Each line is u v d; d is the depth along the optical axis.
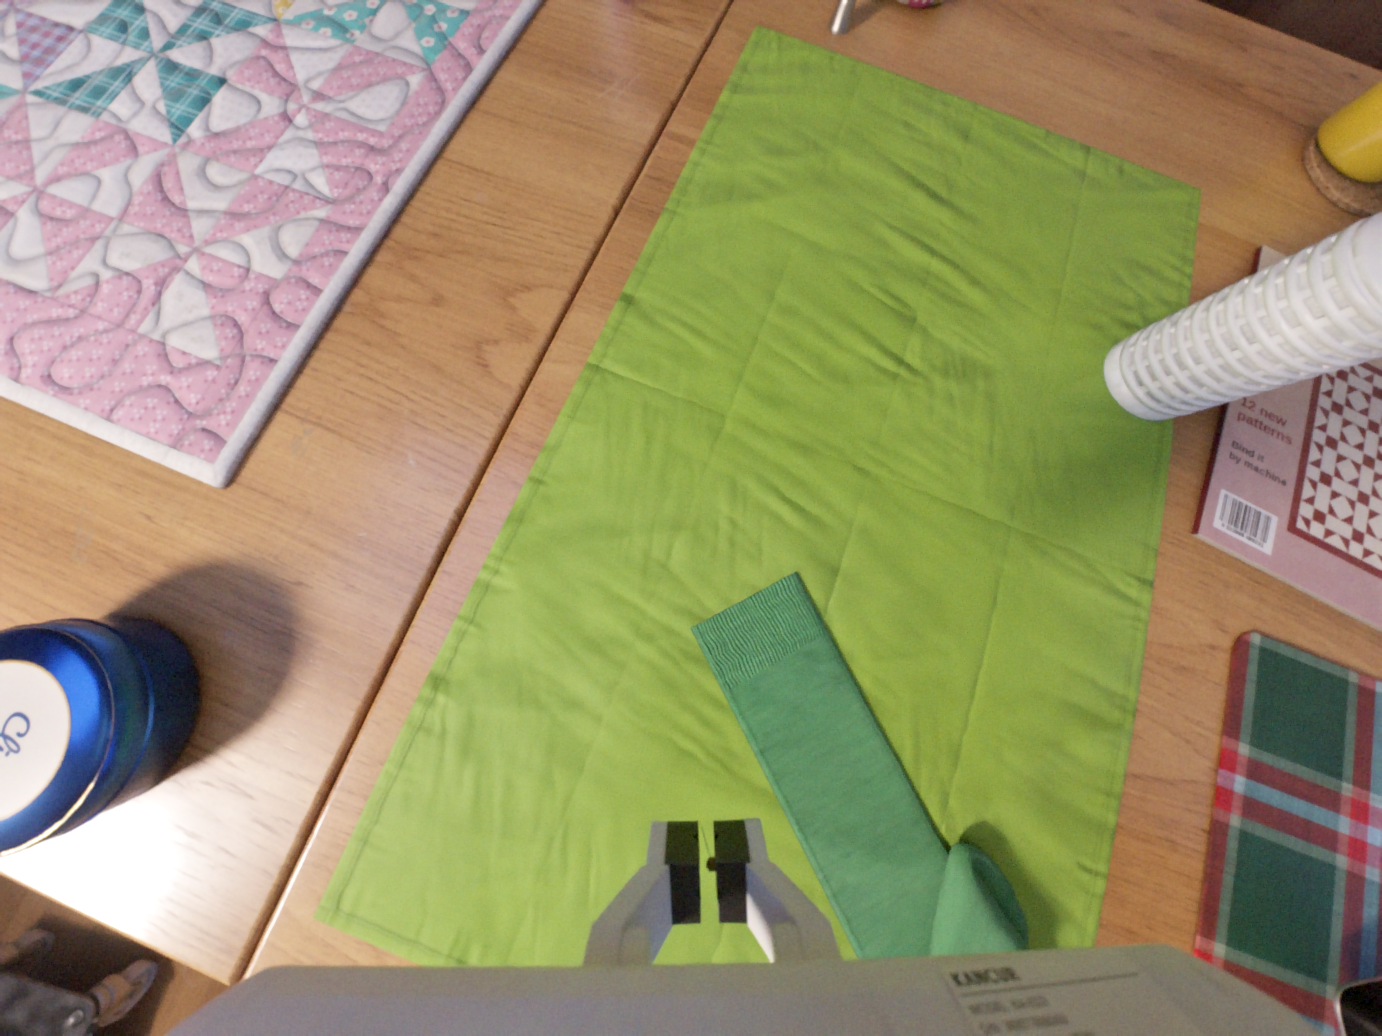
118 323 0.270
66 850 0.216
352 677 0.241
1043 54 0.364
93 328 0.269
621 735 0.241
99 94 0.305
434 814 0.229
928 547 0.271
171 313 0.273
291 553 0.252
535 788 0.234
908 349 0.298
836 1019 0.068
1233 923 0.235
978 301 0.309
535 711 0.242
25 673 0.192
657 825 0.122
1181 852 0.243
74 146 0.295
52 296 0.272
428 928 0.218
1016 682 0.257
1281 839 0.245
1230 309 0.230
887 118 0.339
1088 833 0.243
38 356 0.263
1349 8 0.717
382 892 0.220
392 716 0.238
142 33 0.318
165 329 0.271
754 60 0.344
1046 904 0.234
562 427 0.275
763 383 0.287
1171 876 0.241
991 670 0.258
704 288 0.299
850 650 0.257
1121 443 0.292
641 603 0.256
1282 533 0.281
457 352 0.282
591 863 0.228
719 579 0.261
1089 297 0.315
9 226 0.280
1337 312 0.192
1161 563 0.278
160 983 0.799
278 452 0.263
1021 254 0.319
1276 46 0.384
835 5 0.362
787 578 0.261
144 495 0.254
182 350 0.269
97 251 0.280
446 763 0.234
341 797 0.229
